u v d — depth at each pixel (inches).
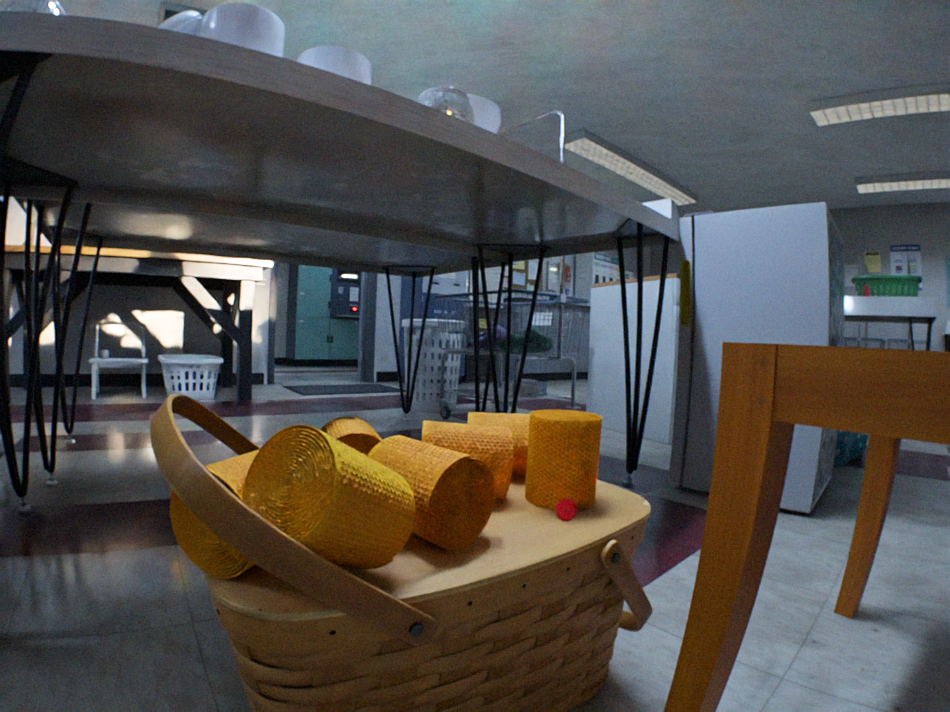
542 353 86.66
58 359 39.14
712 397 49.85
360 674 11.92
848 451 60.68
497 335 97.77
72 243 58.26
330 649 11.07
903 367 9.13
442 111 31.53
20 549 25.44
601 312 97.00
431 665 13.06
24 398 86.99
